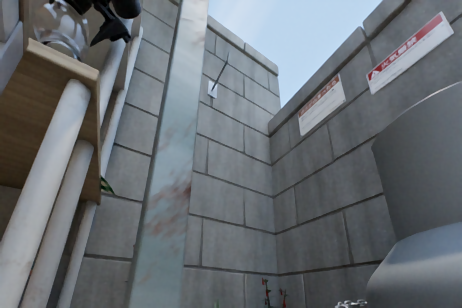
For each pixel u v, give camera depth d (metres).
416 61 0.600
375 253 0.600
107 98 0.430
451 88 0.279
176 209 0.192
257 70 1.343
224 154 0.977
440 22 0.566
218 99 1.068
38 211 0.214
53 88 0.285
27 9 0.184
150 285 0.163
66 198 0.335
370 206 0.637
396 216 0.325
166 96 0.226
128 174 0.717
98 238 0.616
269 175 1.101
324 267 0.734
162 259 0.173
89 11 0.560
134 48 0.848
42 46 0.252
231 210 0.902
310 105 0.948
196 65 0.264
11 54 0.183
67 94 0.262
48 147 0.234
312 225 0.814
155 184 0.189
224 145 1.001
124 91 0.769
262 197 1.024
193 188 0.835
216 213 0.857
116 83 0.745
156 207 0.183
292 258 0.872
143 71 0.878
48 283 0.299
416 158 0.296
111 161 0.701
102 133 0.717
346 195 0.713
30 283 0.288
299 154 0.955
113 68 0.451
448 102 0.278
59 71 0.264
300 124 0.983
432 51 0.572
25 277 0.201
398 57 0.646
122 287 0.611
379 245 0.595
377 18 0.722
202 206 0.832
